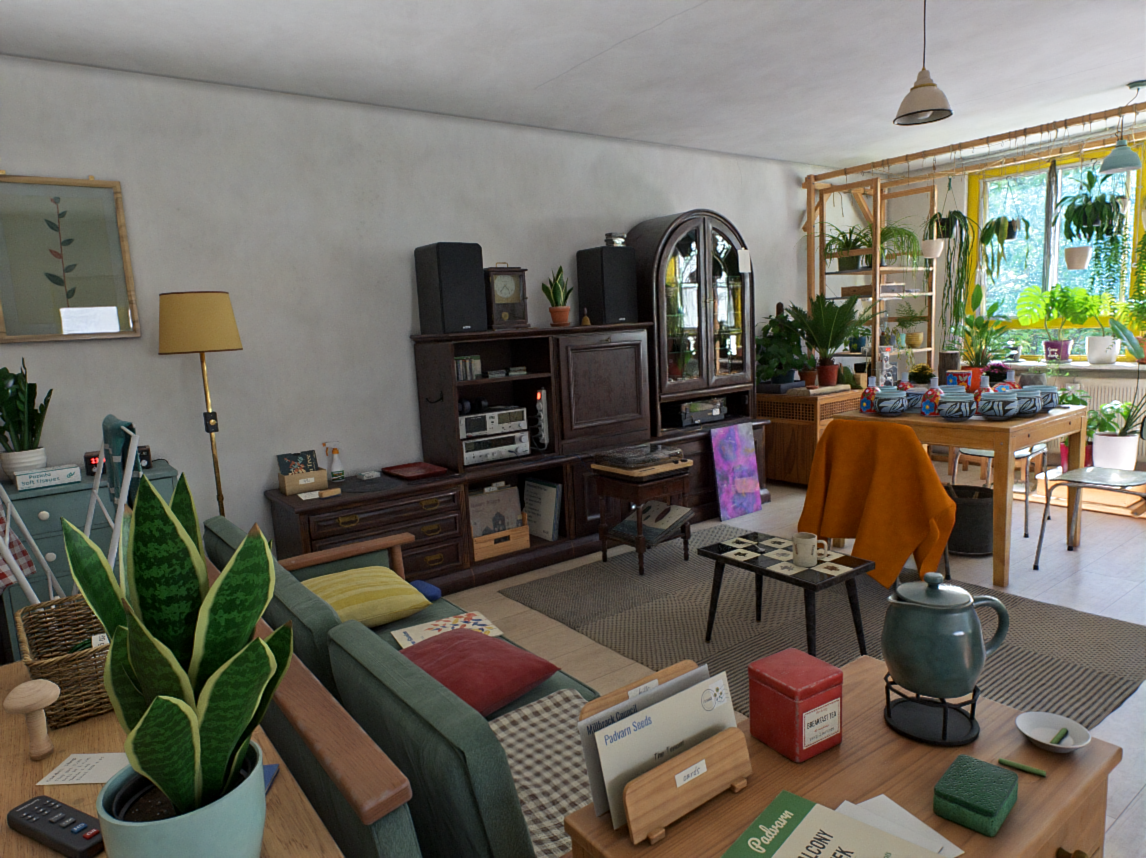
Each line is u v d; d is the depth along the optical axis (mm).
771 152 5383
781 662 1004
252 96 3426
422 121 3932
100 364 3163
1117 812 1886
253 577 740
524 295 4057
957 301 5168
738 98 3990
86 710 1141
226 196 3398
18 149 2934
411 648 1843
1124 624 2942
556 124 4316
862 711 1064
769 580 3633
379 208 3834
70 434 3121
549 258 4496
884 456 3194
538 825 1293
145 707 703
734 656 2846
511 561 3905
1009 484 3338
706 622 3176
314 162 3619
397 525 3507
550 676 1816
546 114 4099
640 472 3702
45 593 2771
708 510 4784
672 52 3244
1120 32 3294
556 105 3940
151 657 648
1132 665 2615
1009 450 3307
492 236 4247
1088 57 3616
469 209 4144
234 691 699
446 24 2818
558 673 1922
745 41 3160
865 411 3964
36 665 1090
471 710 1013
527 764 1474
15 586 2714
